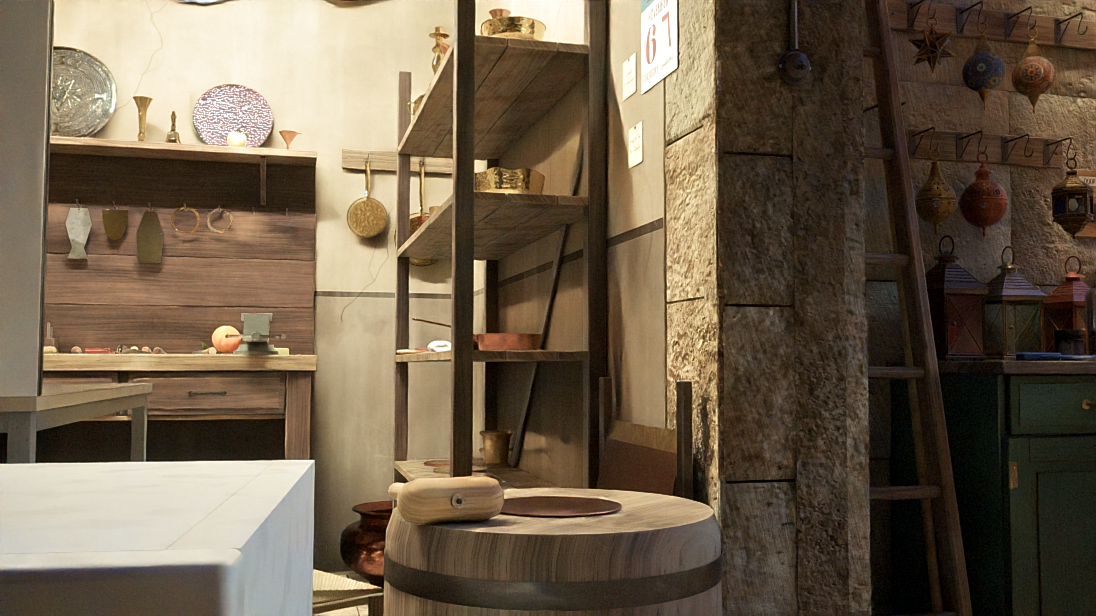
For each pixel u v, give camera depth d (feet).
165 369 10.657
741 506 5.657
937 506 7.586
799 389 5.780
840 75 5.967
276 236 12.929
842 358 5.864
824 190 5.895
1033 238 9.377
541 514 4.710
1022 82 8.959
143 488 1.671
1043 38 9.479
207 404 10.773
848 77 5.986
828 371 5.836
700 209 5.933
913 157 9.035
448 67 8.052
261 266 12.859
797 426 5.764
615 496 5.168
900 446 8.696
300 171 13.054
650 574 4.069
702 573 4.276
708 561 4.349
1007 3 9.480
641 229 6.906
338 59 13.335
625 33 7.317
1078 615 7.502
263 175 12.580
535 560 3.966
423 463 10.871
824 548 5.766
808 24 5.929
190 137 12.788
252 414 10.959
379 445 13.193
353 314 13.199
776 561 5.690
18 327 5.075
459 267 7.319
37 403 5.104
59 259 12.240
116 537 1.198
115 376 10.558
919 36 9.205
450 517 4.231
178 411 10.701
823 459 5.796
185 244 12.632
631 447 6.674
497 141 10.711
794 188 5.844
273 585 1.447
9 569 1.023
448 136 10.482
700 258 5.923
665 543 4.138
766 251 5.779
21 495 1.579
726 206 5.734
